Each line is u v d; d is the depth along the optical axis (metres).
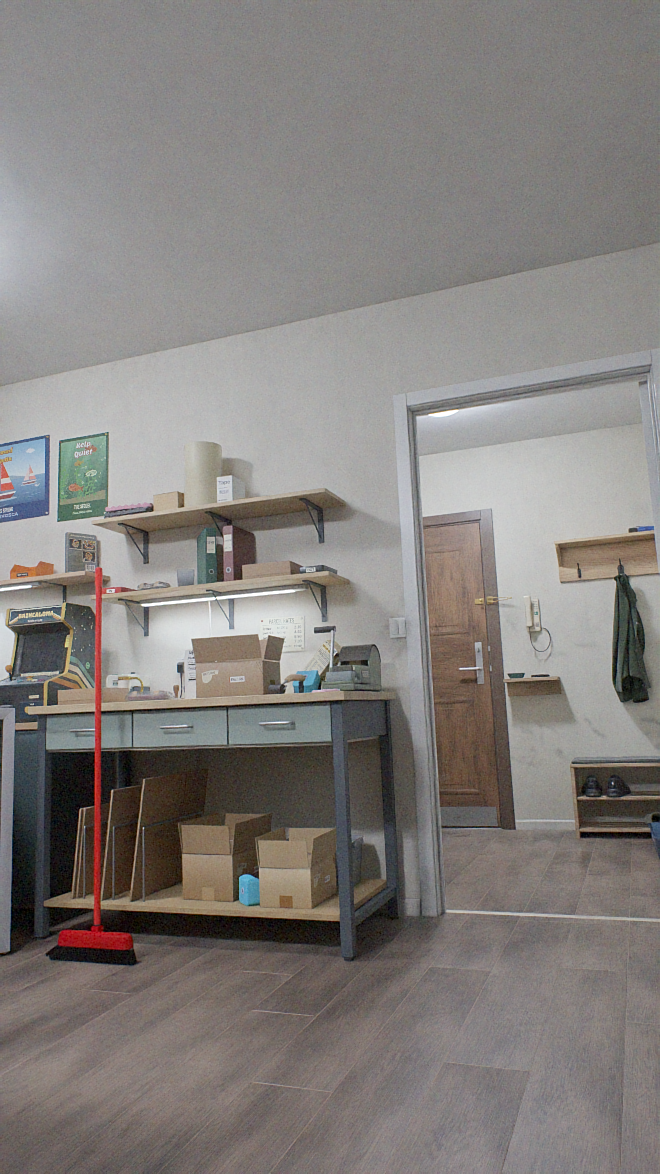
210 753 3.549
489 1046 1.914
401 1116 1.603
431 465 5.712
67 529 3.983
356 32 2.131
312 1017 2.142
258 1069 1.843
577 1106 1.614
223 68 2.232
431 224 2.995
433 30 2.135
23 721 3.363
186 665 3.388
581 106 2.431
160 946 2.868
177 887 3.172
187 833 2.977
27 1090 1.786
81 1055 1.961
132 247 3.060
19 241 2.992
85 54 2.165
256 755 3.472
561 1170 1.396
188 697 3.367
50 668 3.525
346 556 3.453
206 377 3.822
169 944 2.888
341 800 2.685
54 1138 1.575
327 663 3.200
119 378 3.998
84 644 3.591
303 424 3.610
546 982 2.333
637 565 5.127
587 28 2.150
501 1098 1.659
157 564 3.776
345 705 2.761
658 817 4.826
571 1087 1.694
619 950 2.601
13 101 2.318
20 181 2.661
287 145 2.545
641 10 2.101
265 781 3.442
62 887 3.300
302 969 2.545
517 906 3.218
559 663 5.229
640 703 5.029
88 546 3.841
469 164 2.671
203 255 3.133
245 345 3.771
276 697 2.783
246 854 3.002
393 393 3.480
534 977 2.380
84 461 4.001
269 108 2.386
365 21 2.099
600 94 2.386
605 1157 1.430
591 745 5.094
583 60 2.257
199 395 3.822
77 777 3.451
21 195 2.732
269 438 3.660
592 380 3.233
